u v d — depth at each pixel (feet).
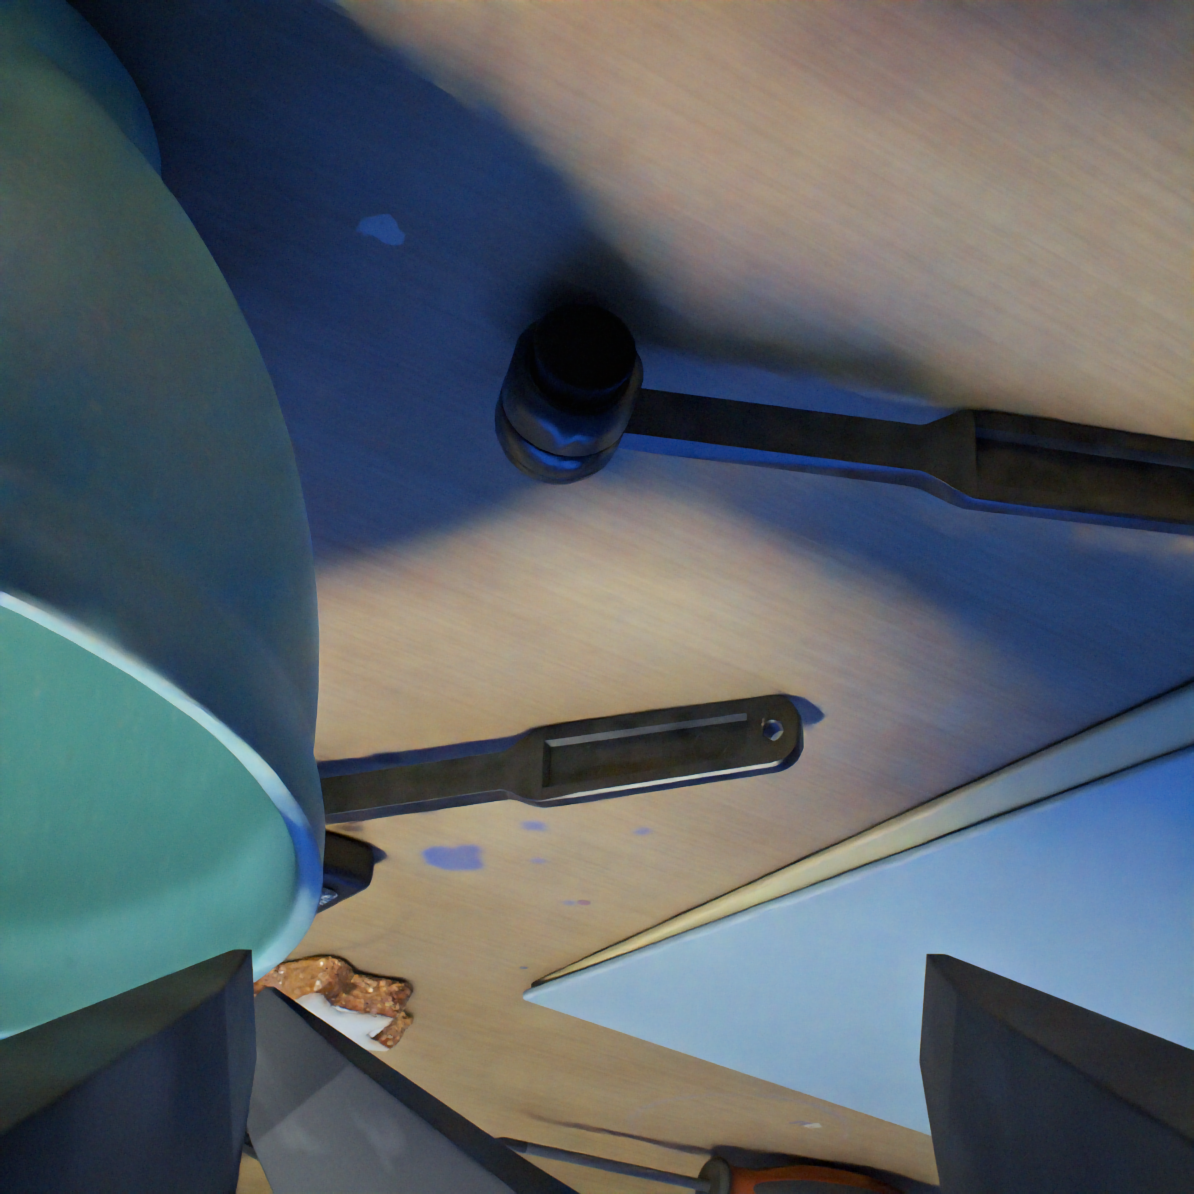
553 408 1.202
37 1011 1.152
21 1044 0.537
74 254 0.876
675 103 1.096
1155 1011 2.007
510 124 1.114
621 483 1.376
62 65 1.016
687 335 1.249
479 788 1.639
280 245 1.201
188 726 1.149
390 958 2.043
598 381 1.193
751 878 1.857
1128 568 1.429
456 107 1.106
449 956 2.032
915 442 1.273
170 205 0.983
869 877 1.796
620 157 1.130
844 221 1.163
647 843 1.810
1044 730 1.616
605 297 1.225
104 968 1.139
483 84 1.091
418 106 1.106
